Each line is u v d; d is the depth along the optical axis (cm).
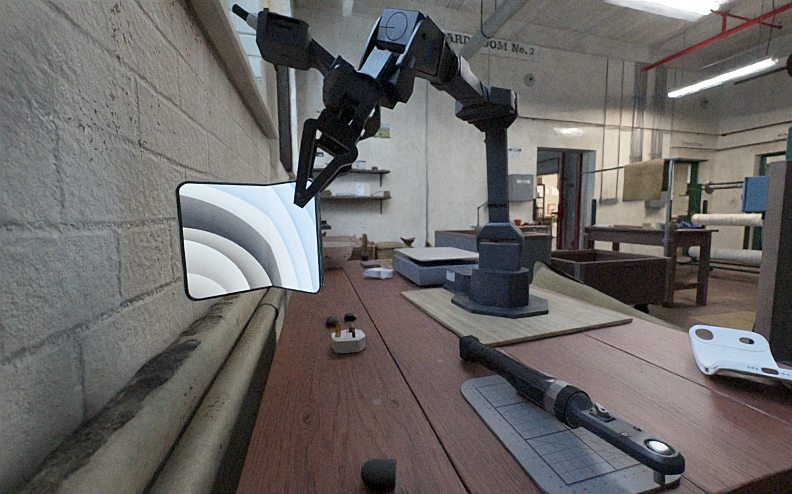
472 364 43.8
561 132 542.1
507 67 504.6
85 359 22.7
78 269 22.2
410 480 24.8
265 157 115.2
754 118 592.8
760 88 583.7
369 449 28.1
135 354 28.9
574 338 52.7
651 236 325.9
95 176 24.3
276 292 89.2
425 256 95.3
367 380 39.8
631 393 36.5
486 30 374.8
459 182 498.1
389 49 33.7
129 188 28.8
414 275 92.4
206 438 30.7
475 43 401.9
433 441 29.0
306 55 29.6
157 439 19.0
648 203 599.8
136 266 29.5
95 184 24.3
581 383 38.7
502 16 346.2
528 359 45.2
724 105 635.1
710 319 277.1
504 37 492.3
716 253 454.3
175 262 37.8
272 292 88.1
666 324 103.3
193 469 27.0
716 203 652.4
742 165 611.3
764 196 108.1
